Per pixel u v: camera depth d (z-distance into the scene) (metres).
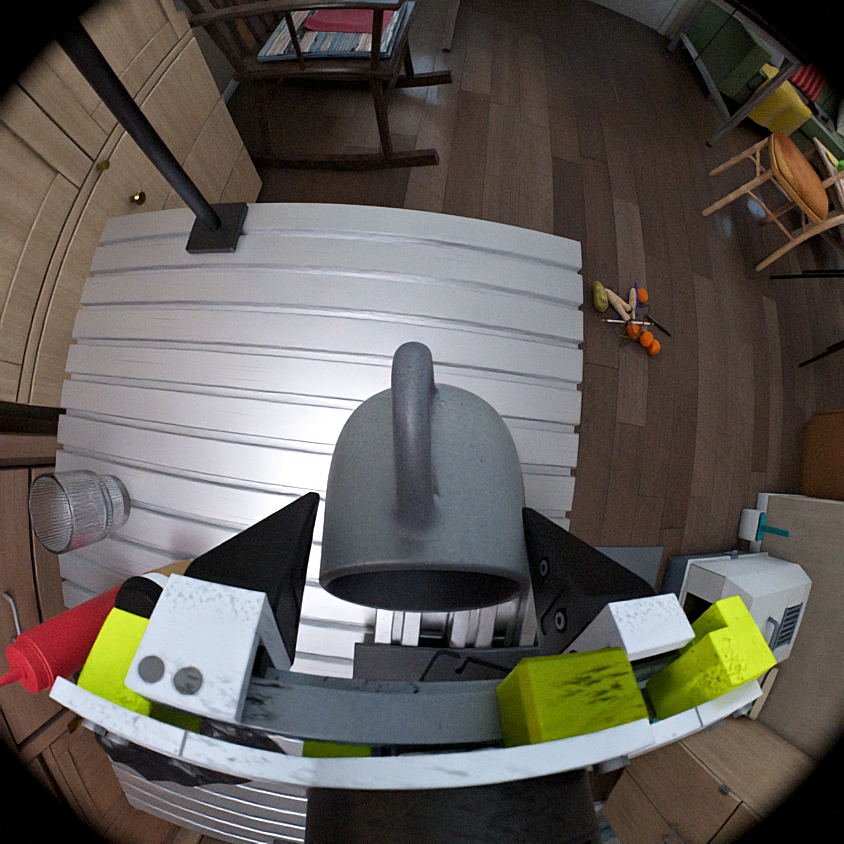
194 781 0.277
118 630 0.056
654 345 1.073
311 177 1.068
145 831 0.414
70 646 0.178
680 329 1.139
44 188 0.273
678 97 1.269
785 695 0.665
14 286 0.276
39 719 0.282
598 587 0.089
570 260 0.358
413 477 0.101
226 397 0.323
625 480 1.085
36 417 0.616
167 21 0.309
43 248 0.310
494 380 0.343
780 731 0.598
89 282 0.315
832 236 1.118
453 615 0.288
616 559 1.062
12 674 0.116
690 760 0.672
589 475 1.076
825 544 0.744
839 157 1.006
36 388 0.354
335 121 1.090
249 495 0.320
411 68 0.984
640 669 0.069
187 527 0.312
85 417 0.319
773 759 0.496
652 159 1.195
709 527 1.105
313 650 0.314
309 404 0.341
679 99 1.268
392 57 0.660
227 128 0.677
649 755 0.858
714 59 1.065
